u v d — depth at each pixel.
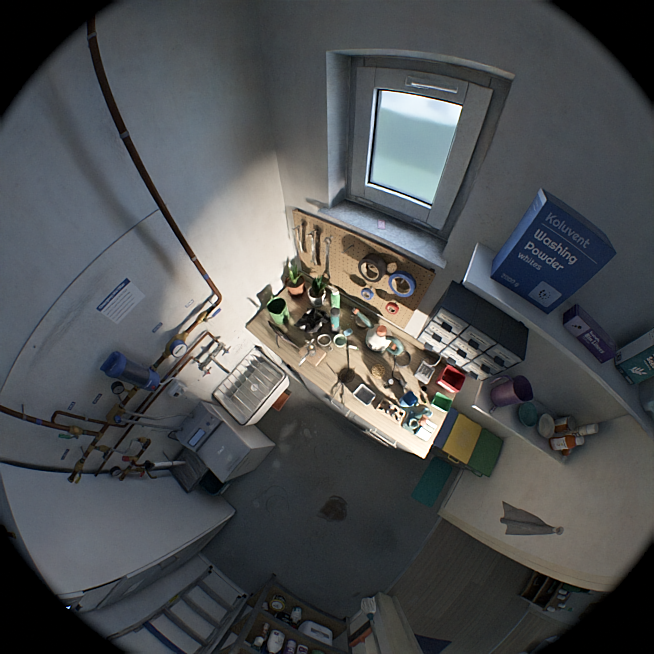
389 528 1.246
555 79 0.119
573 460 0.551
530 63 0.128
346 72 0.418
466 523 0.925
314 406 1.803
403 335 1.145
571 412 0.632
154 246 0.545
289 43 0.326
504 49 0.137
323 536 1.228
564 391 0.611
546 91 0.154
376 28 0.225
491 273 0.460
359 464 1.542
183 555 0.689
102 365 0.485
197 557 0.983
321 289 1.182
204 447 1.075
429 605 0.791
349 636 0.556
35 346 0.282
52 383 0.354
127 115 0.258
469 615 0.626
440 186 0.567
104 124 0.226
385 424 0.935
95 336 0.476
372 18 0.203
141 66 0.185
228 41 0.281
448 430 1.243
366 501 1.379
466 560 0.996
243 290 1.072
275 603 0.762
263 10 0.227
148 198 0.456
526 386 0.674
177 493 0.985
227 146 0.559
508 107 0.237
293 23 0.262
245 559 1.079
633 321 0.268
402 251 0.706
